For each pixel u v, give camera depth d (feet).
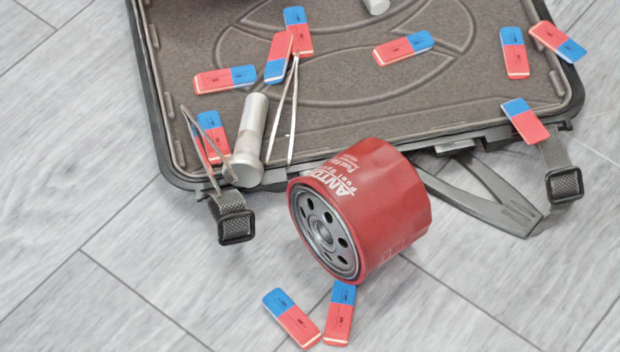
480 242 3.515
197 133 3.661
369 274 3.451
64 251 3.481
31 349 3.306
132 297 3.400
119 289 3.414
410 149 3.600
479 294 3.419
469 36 3.882
